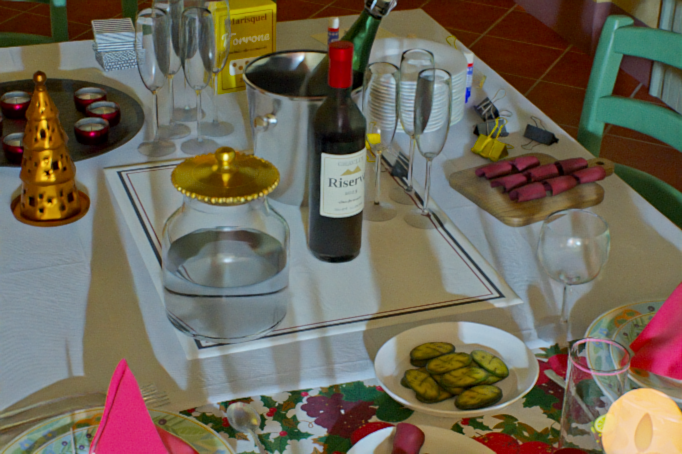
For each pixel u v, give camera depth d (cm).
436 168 208.7
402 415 152.4
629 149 396.2
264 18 228.9
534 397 156.3
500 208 194.1
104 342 163.6
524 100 232.8
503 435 149.7
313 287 176.2
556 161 205.0
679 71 414.9
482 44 468.7
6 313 168.7
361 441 144.6
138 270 178.9
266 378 157.4
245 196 156.1
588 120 245.5
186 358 161.1
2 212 192.0
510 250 186.6
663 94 425.2
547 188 199.7
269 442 147.4
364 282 177.8
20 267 178.7
